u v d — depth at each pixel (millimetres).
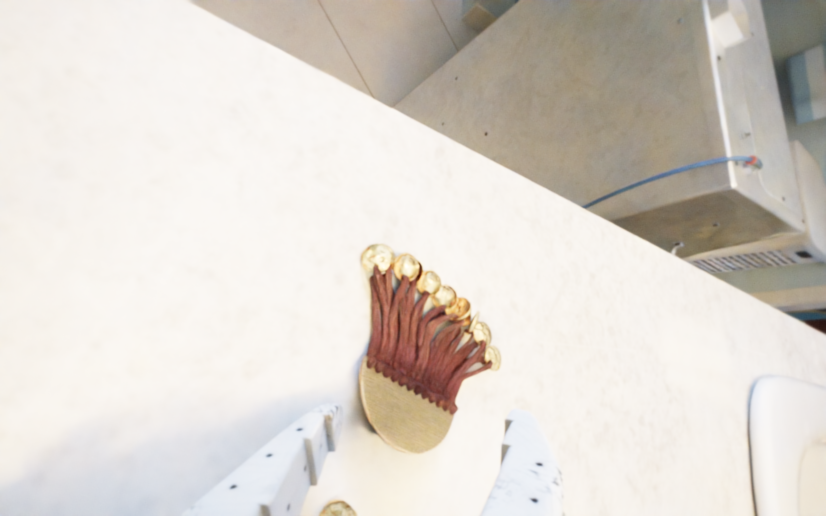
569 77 664
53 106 105
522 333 186
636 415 225
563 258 213
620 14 610
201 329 115
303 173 140
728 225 574
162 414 107
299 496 99
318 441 107
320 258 139
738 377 306
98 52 113
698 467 251
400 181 163
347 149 152
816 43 1944
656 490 223
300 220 137
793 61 1902
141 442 103
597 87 620
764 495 279
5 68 101
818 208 1628
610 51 613
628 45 591
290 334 129
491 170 194
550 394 189
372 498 134
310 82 148
